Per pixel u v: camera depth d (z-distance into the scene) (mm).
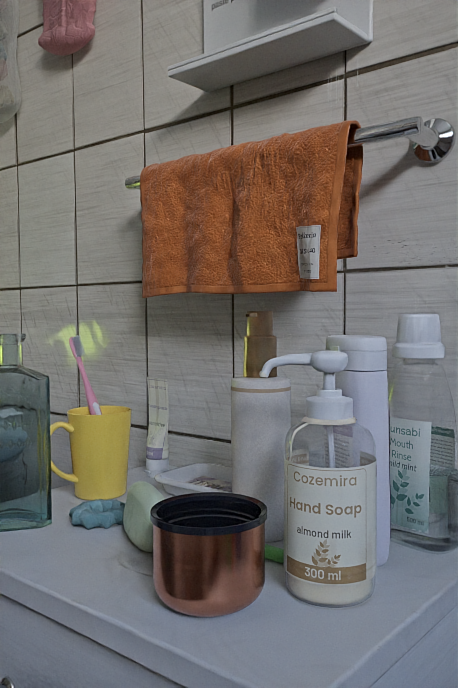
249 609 447
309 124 711
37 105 1036
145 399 902
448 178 614
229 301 796
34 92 1040
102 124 936
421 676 467
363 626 423
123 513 593
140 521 547
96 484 702
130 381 921
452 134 604
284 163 639
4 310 1126
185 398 851
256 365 579
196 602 423
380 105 656
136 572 512
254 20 744
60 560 538
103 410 762
